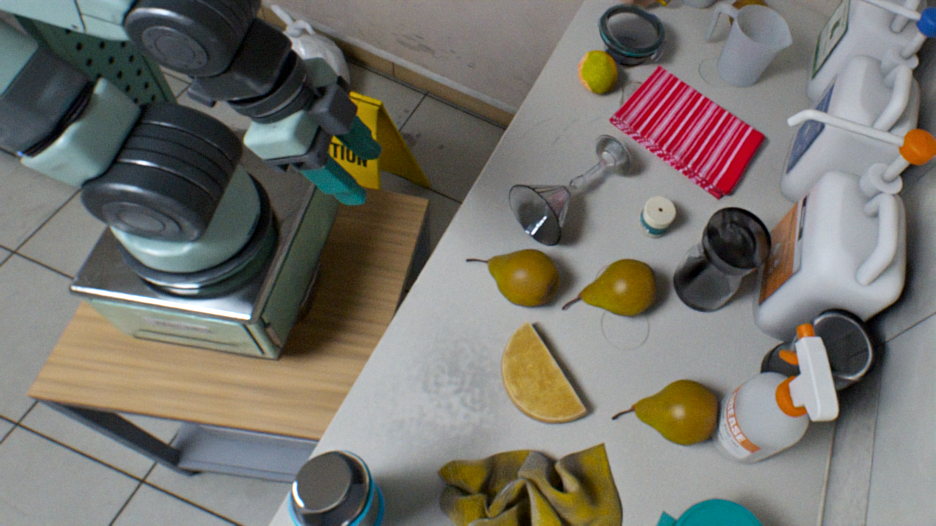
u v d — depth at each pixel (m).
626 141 1.120
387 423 0.804
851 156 0.989
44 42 0.640
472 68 1.997
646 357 0.921
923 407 0.741
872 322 0.948
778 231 0.997
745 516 0.757
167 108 0.701
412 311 0.885
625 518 0.804
